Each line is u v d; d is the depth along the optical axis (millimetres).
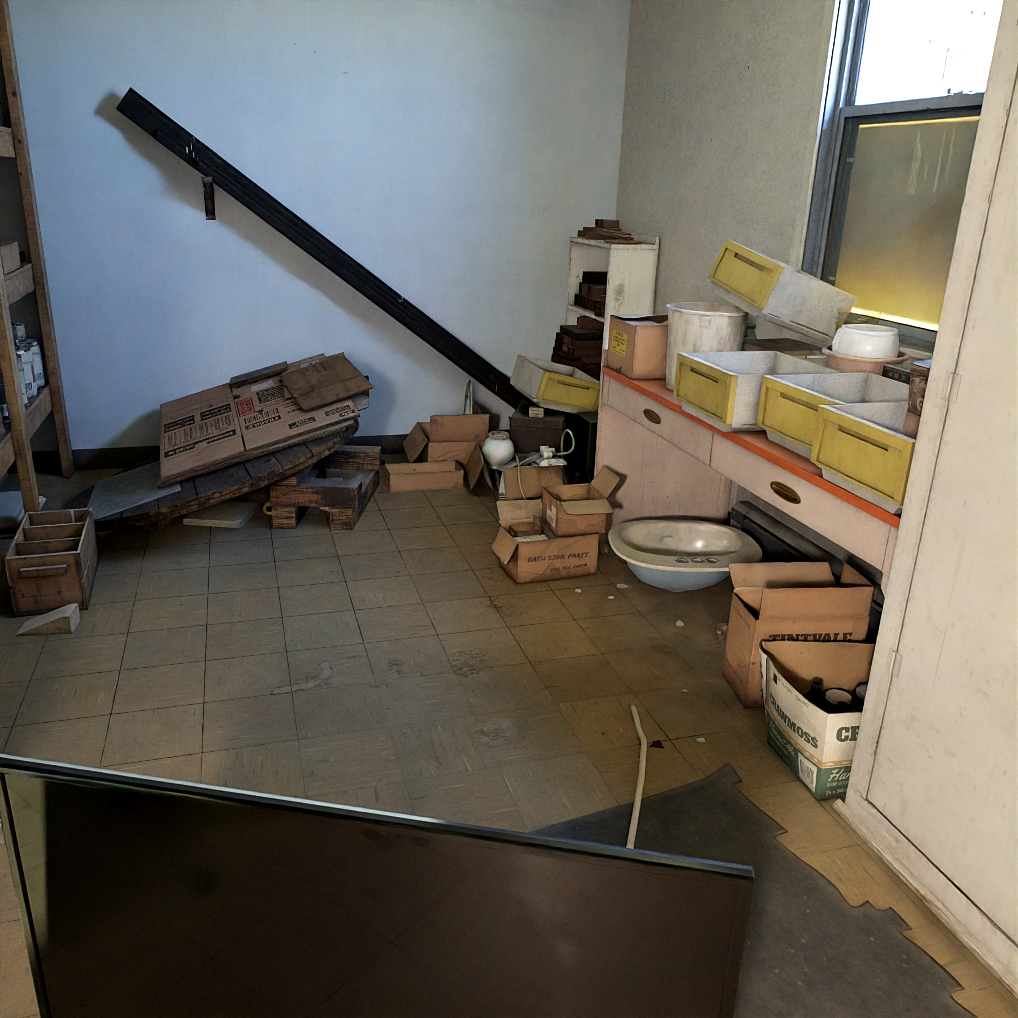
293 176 4005
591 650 2709
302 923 1147
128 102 3655
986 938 1656
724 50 3429
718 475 3562
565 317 4602
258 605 2918
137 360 4079
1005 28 1478
